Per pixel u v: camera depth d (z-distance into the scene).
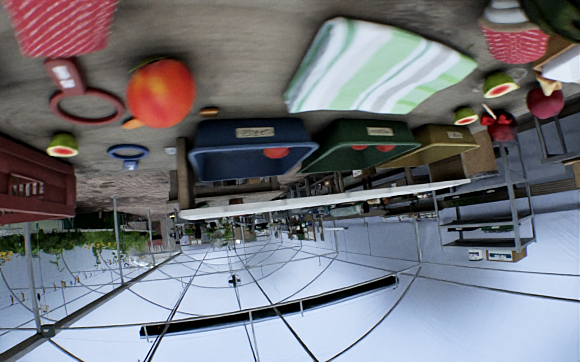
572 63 0.207
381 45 0.225
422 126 0.547
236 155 0.599
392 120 0.497
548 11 0.092
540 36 0.136
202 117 0.372
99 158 0.447
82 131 0.318
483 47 0.241
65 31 0.092
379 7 0.187
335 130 0.454
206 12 0.172
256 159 0.617
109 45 0.176
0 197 0.233
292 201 0.472
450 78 0.288
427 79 0.292
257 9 0.180
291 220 9.852
